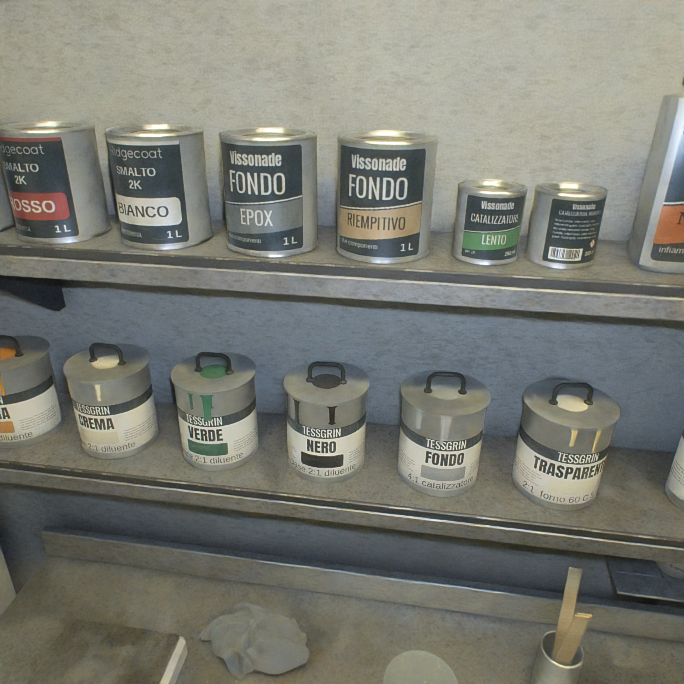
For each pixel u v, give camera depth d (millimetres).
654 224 599
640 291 556
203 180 678
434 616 995
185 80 729
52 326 923
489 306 586
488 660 923
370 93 702
